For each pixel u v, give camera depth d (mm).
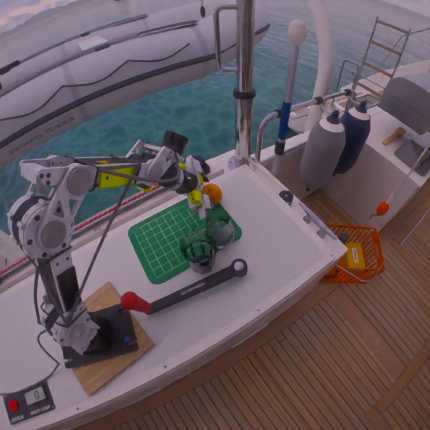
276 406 1022
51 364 467
